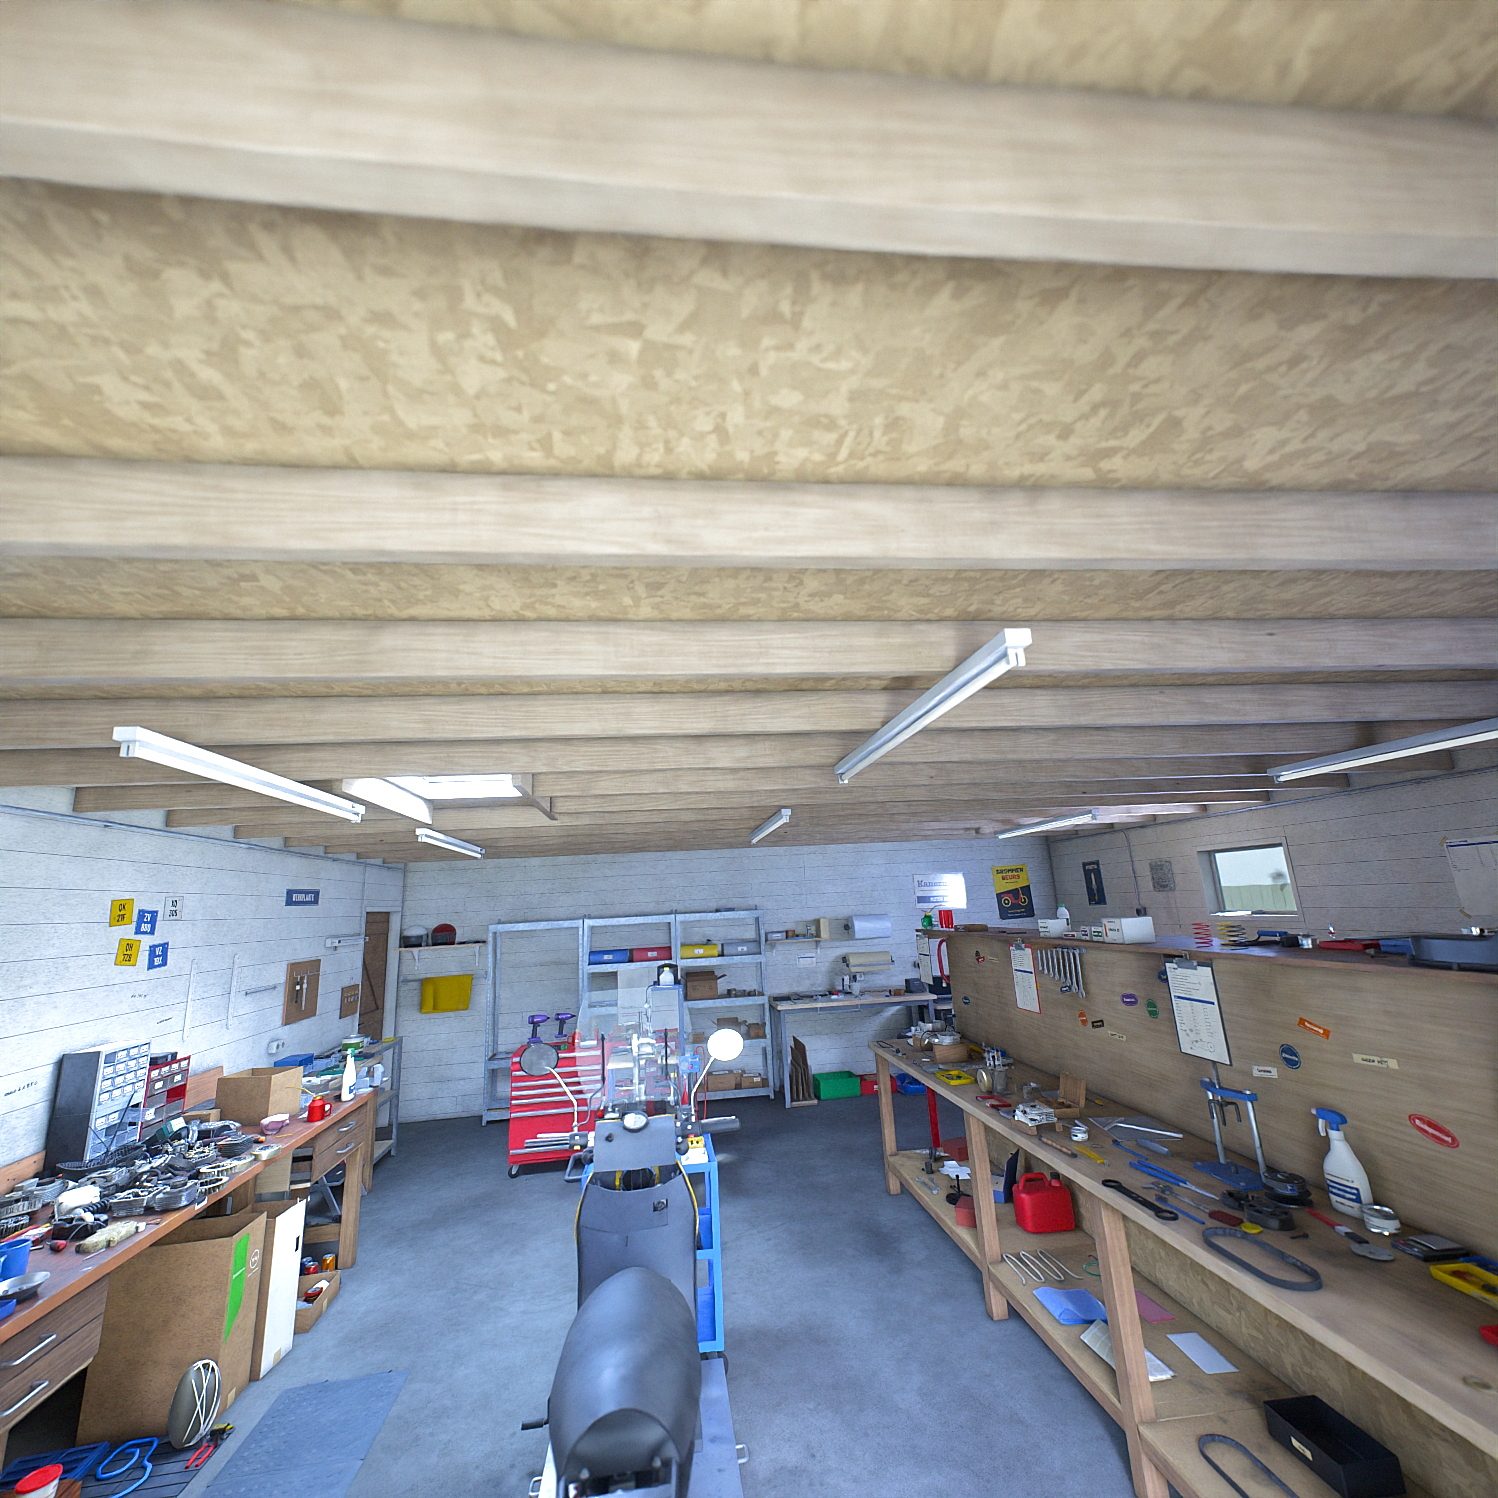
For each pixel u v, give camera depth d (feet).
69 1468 8.639
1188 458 4.051
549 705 7.651
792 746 9.965
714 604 5.624
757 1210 14.542
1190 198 2.132
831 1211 14.321
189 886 13.046
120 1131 10.675
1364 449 4.077
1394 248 2.254
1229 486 4.362
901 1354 9.814
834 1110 21.127
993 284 2.828
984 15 1.987
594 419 3.461
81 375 3.075
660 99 1.977
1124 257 2.213
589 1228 7.394
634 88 1.974
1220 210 2.136
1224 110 2.227
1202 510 4.343
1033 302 2.925
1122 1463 7.876
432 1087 22.704
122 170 1.835
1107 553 4.196
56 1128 10.020
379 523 3.700
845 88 2.067
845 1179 15.905
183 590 4.984
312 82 1.850
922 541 4.066
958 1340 10.061
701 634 5.910
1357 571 5.689
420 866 24.121
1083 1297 9.621
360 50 1.889
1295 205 2.175
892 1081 22.832
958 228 2.083
